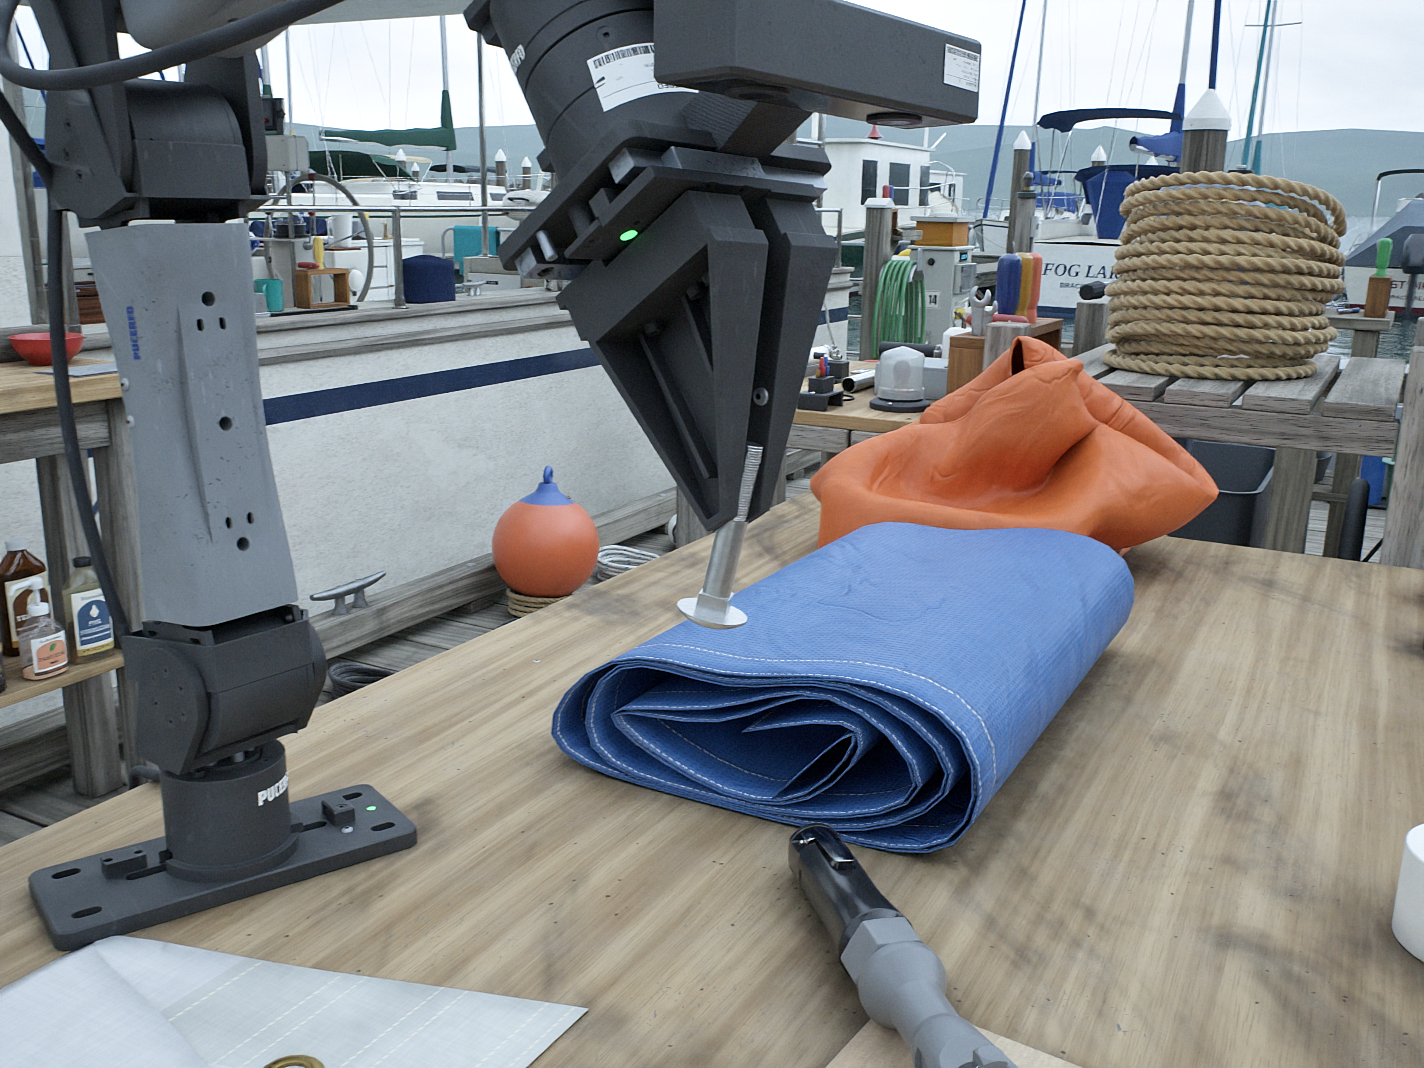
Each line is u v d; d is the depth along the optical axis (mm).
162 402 608
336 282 4032
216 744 641
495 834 749
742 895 687
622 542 4412
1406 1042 575
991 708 738
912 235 5699
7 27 515
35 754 2484
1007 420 1244
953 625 821
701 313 422
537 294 4365
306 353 3423
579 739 848
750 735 852
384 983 603
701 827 761
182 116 598
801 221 427
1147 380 1530
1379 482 5072
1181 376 1557
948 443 1315
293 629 660
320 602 3620
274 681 653
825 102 382
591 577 3995
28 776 2477
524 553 3465
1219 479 3863
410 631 3474
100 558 649
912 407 1656
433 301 4157
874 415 1633
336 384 3561
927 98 401
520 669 1011
